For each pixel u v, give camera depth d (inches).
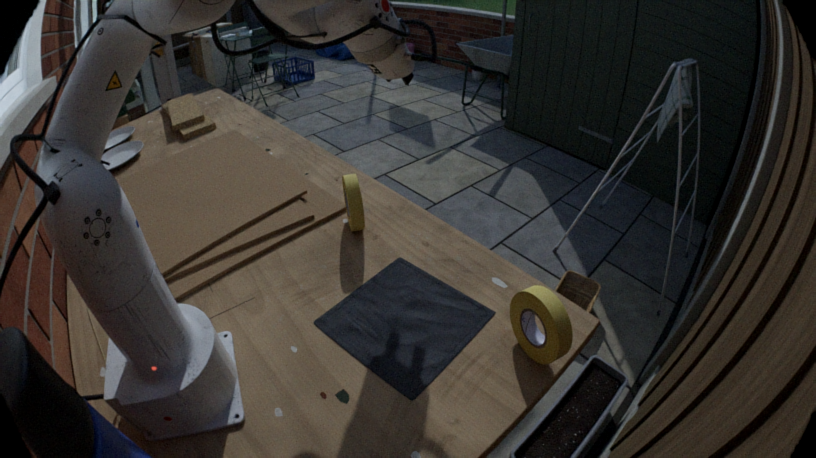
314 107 138.05
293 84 164.78
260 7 14.02
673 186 85.09
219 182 26.82
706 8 55.75
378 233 23.27
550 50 95.92
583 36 86.20
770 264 16.07
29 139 7.83
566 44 91.24
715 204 89.45
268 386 14.98
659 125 56.31
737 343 15.17
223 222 22.81
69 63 8.85
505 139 114.60
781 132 22.04
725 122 66.15
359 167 99.72
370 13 15.76
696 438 12.68
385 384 15.33
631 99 84.53
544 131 110.57
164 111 44.94
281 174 28.56
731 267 28.42
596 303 62.49
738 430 8.50
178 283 19.21
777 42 24.53
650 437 22.08
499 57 115.13
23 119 12.98
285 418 13.85
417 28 188.55
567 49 91.79
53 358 12.53
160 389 11.23
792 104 16.85
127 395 10.73
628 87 83.61
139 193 26.08
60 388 4.70
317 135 116.80
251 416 13.77
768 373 8.65
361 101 141.82
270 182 26.57
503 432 13.53
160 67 64.68
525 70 105.42
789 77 18.25
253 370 15.56
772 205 20.65
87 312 17.14
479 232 78.28
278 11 14.14
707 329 26.02
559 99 101.50
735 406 10.35
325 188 27.35
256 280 20.01
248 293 19.23
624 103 86.63
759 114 43.98
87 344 15.35
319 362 16.11
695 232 78.64
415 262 21.26
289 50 238.24
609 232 78.42
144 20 8.91
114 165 32.26
